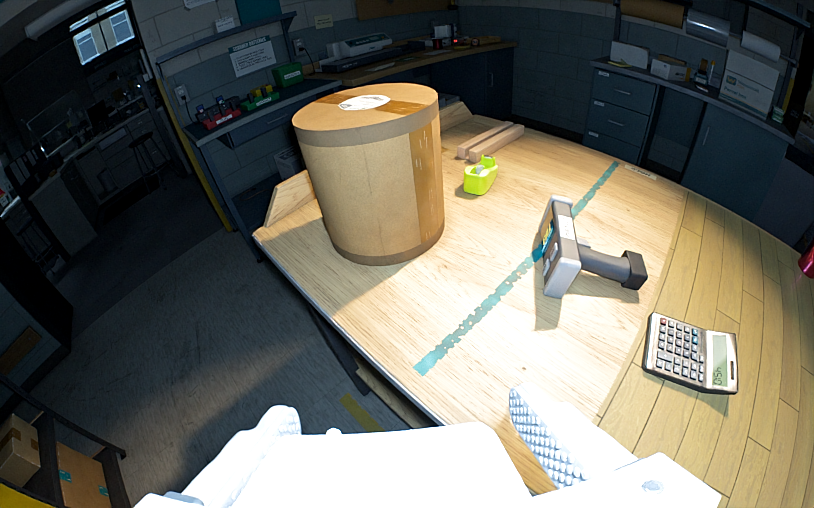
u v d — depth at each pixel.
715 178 1.420
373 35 1.978
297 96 1.522
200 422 1.153
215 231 2.209
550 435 0.089
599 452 0.069
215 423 1.153
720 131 1.249
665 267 0.456
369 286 0.500
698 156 1.446
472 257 0.523
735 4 1.845
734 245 0.467
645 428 0.289
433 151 0.443
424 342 0.419
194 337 1.502
